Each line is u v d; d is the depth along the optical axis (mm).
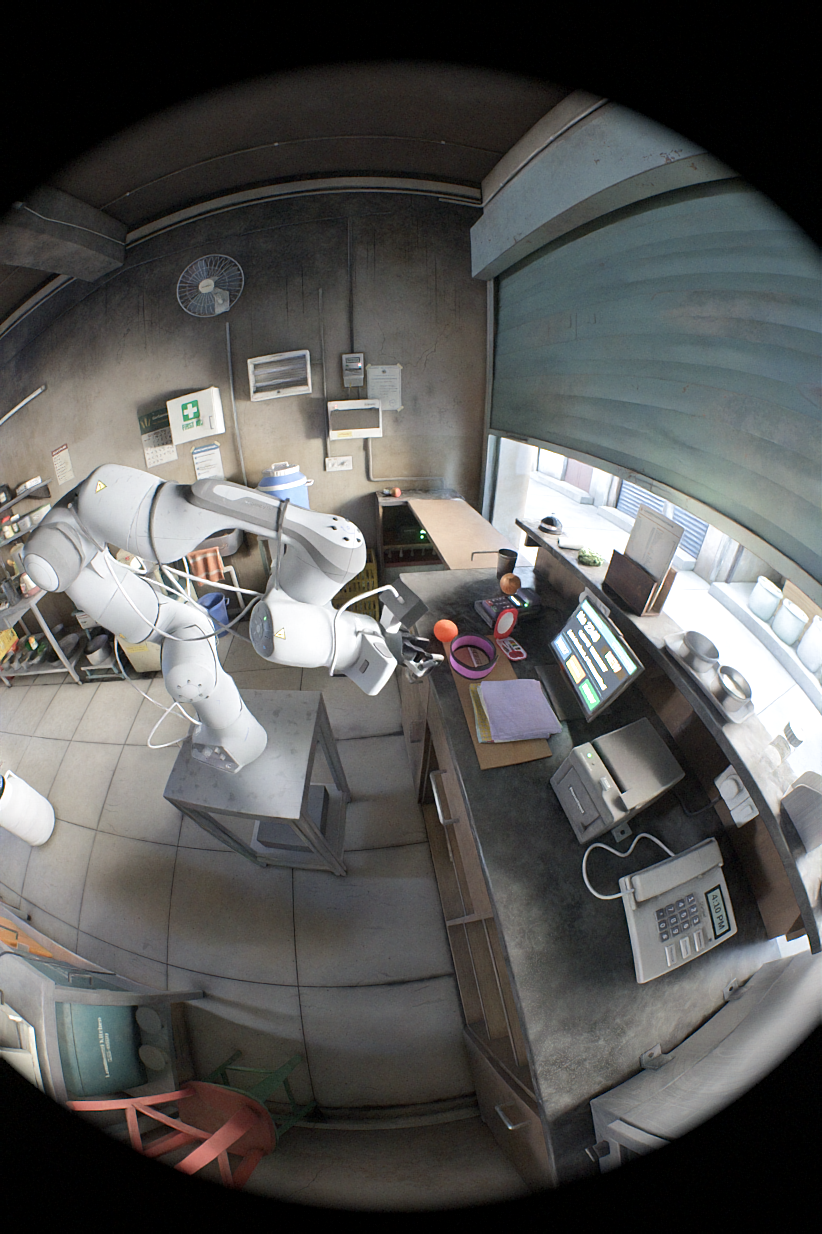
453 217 847
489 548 1313
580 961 266
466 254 1056
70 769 1298
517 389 1243
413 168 516
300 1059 429
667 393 502
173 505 316
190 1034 412
